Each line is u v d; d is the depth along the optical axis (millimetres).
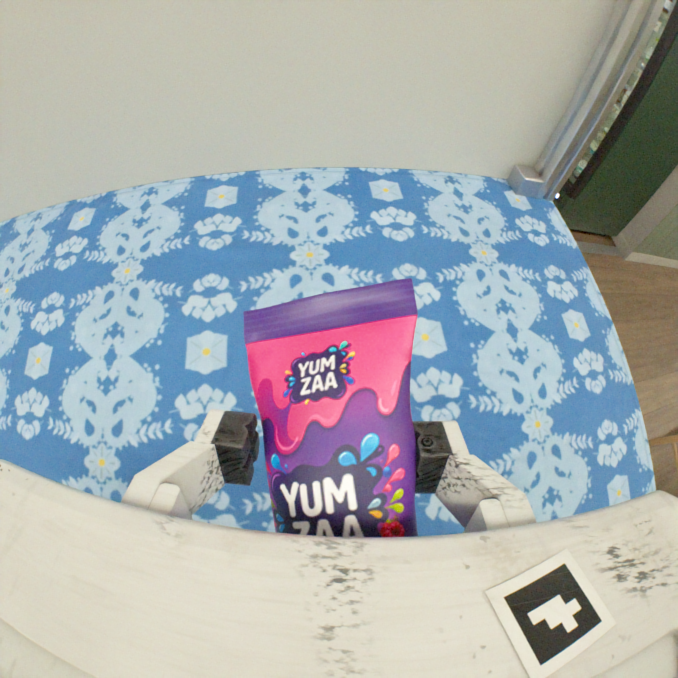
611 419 304
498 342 337
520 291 369
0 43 146
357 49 283
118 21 198
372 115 365
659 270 1719
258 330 117
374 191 421
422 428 98
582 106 302
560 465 281
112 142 334
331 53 286
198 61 270
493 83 316
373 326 103
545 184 424
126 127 321
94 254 354
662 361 1381
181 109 321
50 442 254
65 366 290
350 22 253
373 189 423
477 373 320
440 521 258
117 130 321
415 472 91
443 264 376
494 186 454
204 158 393
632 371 1338
